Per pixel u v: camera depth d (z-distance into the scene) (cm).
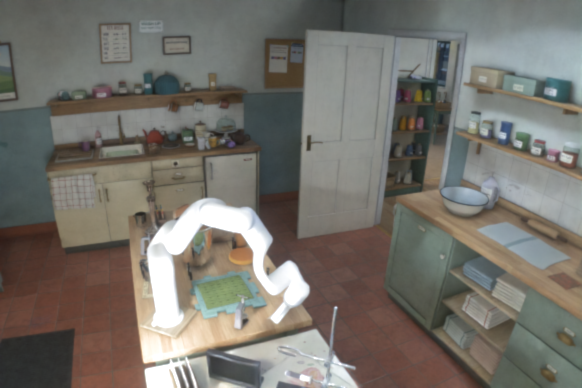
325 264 358.6
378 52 356.6
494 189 255.2
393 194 517.6
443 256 238.4
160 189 361.1
